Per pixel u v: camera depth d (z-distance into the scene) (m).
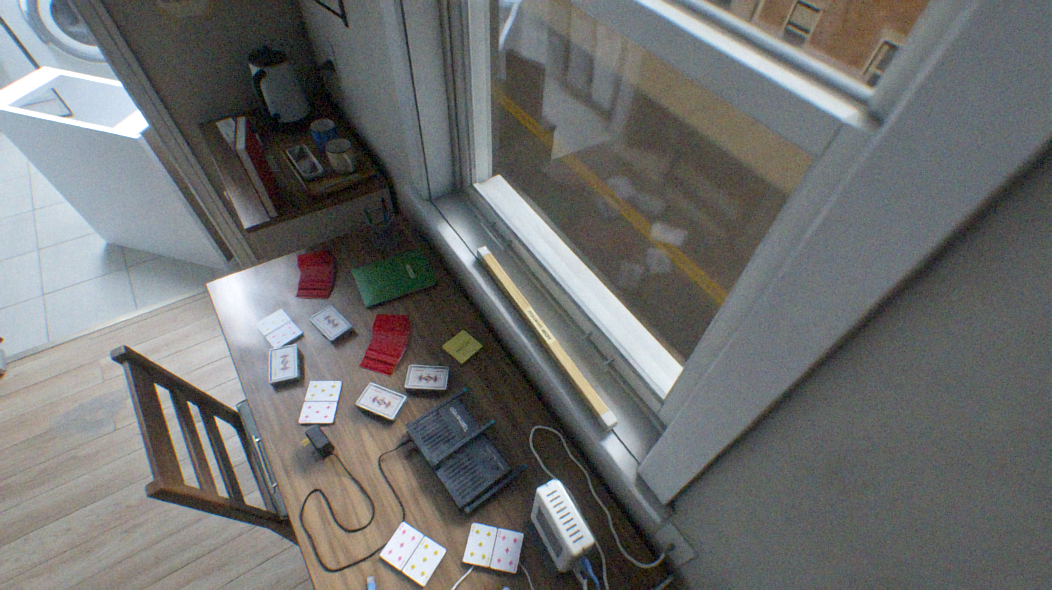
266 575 1.556
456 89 1.056
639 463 0.888
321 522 0.969
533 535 0.972
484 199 1.211
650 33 0.557
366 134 1.583
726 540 0.741
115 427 1.814
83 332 2.042
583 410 0.943
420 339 1.244
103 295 2.165
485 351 1.235
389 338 1.227
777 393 0.493
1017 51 0.247
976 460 0.369
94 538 1.587
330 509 0.982
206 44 1.542
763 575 0.695
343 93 1.608
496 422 1.121
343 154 1.473
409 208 1.523
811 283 0.405
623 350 0.958
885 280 0.352
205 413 1.242
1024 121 0.255
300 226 1.473
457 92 1.058
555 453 1.085
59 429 1.794
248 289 1.305
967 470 0.378
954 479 0.391
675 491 0.778
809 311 0.418
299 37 1.674
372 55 1.179
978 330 0.330
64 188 2.069
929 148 0.296
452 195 1.298
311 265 1.356
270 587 1.537
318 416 1.095
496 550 0.949
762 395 0.513
